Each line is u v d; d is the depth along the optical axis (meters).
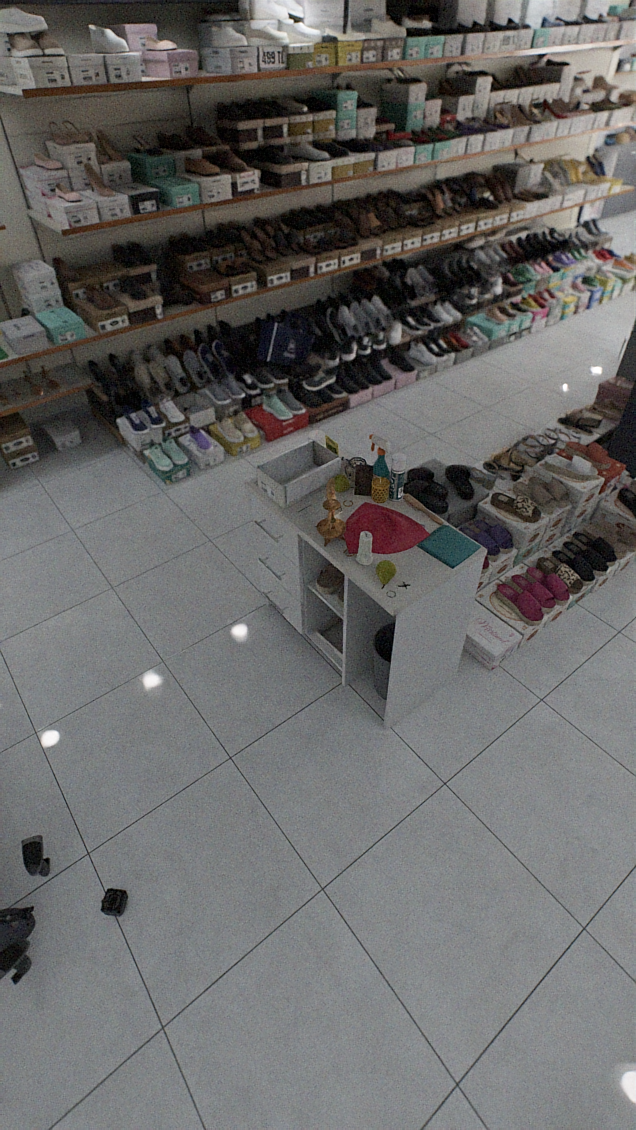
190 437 3.884
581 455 3.055
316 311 4.958
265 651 2.703
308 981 1.758
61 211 3.140
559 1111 1.540
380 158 4.085
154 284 3.933
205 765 2.290
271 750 2.330
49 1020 1.710
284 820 2.121
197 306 3.872
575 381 4.611
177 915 1.900
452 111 4.732
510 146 4.797
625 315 5.600
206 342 4.415
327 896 1.930
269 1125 1.534
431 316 4.960
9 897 1.955
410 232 4.633
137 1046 1.659
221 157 3.656
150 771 2.277
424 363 4.693
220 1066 1.622
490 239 5.659
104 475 3.821
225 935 1.854
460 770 2.244
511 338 5.177
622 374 4.037
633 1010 1.688
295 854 2.031
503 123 4.741
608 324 5.449
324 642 2.583
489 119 4.932
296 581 2.441
